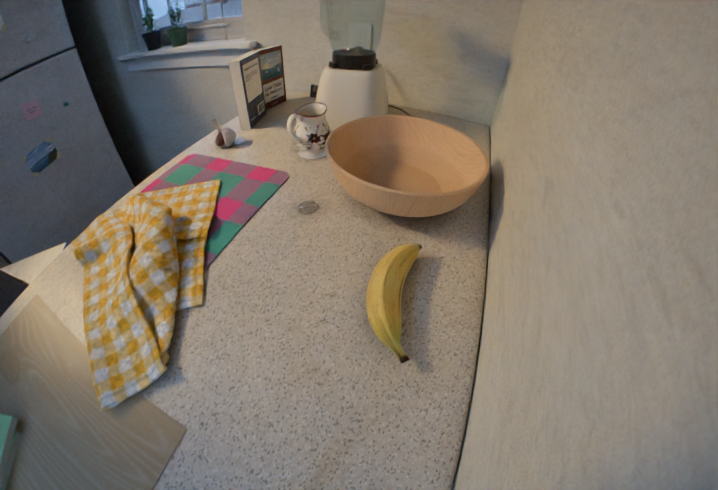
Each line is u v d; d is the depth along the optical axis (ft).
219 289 1.161
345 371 0.961
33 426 0.615
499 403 0.678
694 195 0.234
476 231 1.487
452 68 2.324
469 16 1.956
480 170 1.454
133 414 0.756
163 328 0.961
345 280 1.233
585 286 0.465
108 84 3.749
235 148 2.007
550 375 0.487
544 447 0.402
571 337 0.461
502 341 0.833
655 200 0.311
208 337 1.005
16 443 0.541
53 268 1.141
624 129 0.412
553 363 0.493
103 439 0.671
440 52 2.259
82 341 0.904
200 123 3.770
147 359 0.873
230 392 0.872
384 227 1.472
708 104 0.208
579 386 0.382
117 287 1.017
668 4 0.256
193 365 0.921
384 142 1.835
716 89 0.192
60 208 3.144
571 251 0.557
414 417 0.857
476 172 1.503
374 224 1.484
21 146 2.323
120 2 2.648
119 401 0.756
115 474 0.605
